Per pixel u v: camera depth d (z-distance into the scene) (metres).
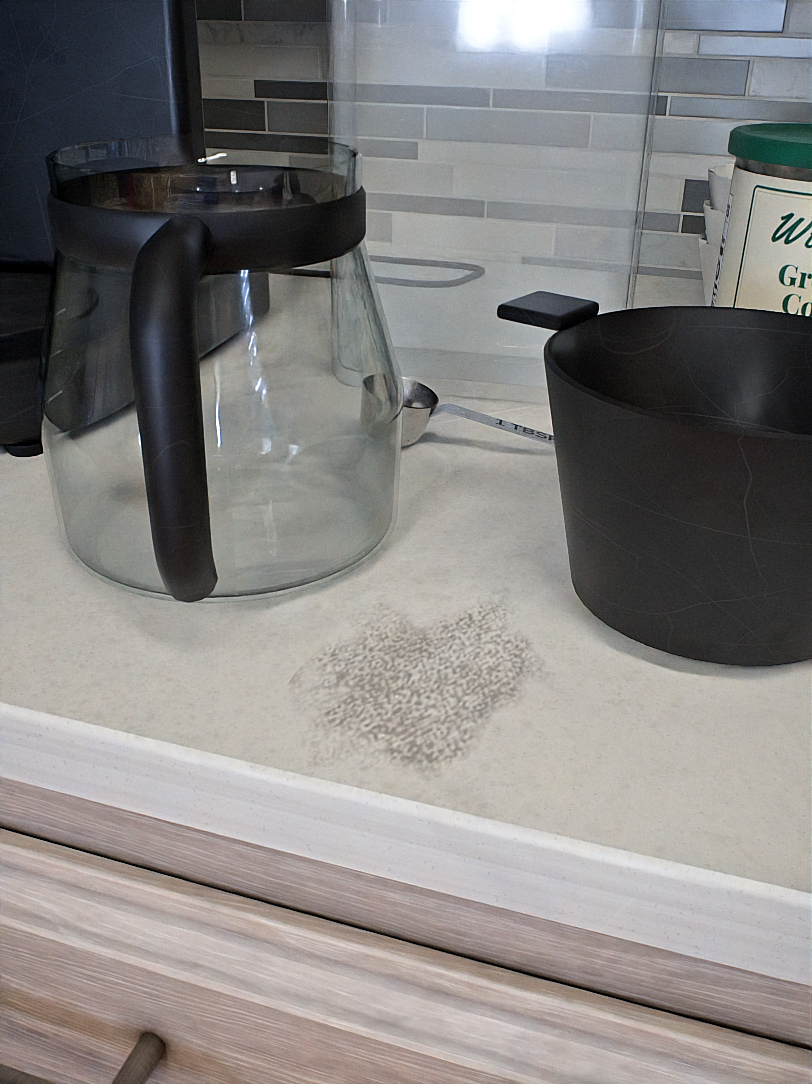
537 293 0.360
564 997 0.304
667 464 0.275
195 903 0.336
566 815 0.262
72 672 0.314
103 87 0.522
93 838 0.352
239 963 0.333
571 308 0.343
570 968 0.307
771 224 0.423
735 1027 0.297
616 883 0.253
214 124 0.846
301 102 0.816
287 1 0.784
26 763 0.305
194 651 0.326
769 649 0.304
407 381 0.480
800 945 0.244
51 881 0.353
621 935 0.260
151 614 0.345
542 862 0.257
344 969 0.324
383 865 0.276
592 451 0.295
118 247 0.300
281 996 0.328
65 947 0.350
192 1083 0.364
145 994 0.347
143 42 0.505
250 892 0.338
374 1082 0.329
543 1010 0.305
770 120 0.717
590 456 0.297
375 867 0.277
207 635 0.334
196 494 0.276
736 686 0.313
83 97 0.527
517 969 0.315
